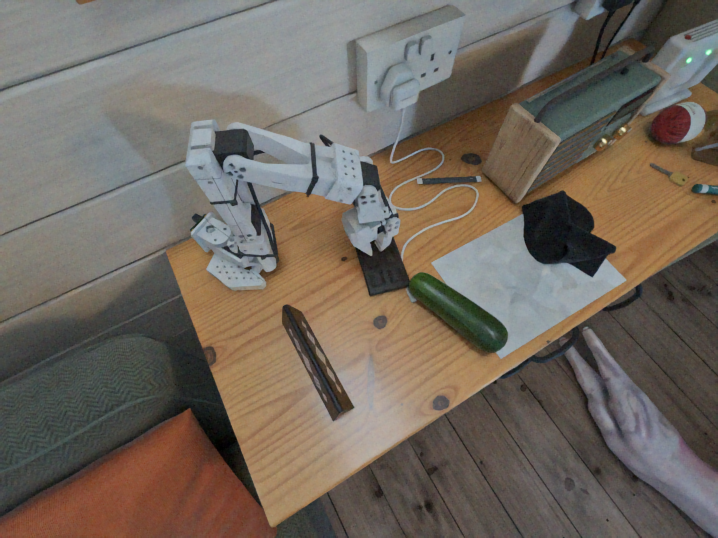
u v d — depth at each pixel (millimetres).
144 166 427
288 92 447
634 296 670
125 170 419
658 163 619
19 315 517
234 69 390
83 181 403
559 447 1136
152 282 607
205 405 608
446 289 477
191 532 524
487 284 523
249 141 327
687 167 614
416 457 1129
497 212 579
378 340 490
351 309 510
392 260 530
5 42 281
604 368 1100
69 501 440
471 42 542
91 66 323
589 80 465
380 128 593
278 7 363
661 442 967
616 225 565
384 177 614
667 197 587
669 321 1311
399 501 1079
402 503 1076
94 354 454
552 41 644
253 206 424
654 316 1321
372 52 426
